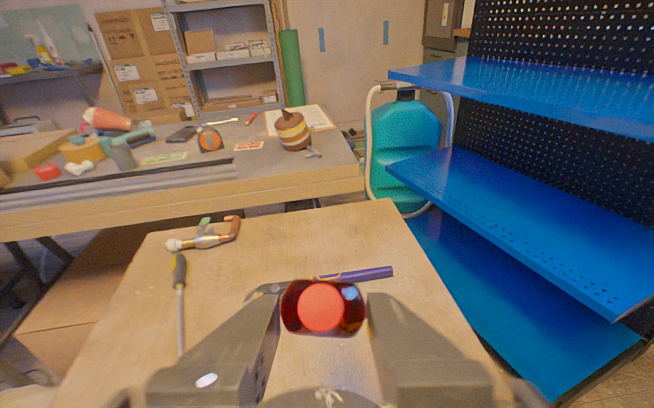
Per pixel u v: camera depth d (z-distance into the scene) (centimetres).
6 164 88.3
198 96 268.2
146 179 77.0
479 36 119.8
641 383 99.4
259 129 103.3
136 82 257.6
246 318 15.9
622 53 82.8
